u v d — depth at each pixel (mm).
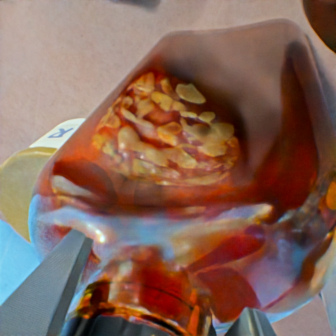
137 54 243
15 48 261
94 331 63
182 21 225
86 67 256
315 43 215
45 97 278
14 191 250
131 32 236
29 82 274
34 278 58
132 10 228
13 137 306
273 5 209
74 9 236
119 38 240
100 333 62
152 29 232
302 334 359
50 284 58
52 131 264
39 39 253
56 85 270
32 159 230
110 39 241
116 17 233
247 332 76
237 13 216
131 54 244
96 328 63
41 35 251
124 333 62
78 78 262
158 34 233
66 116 283
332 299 219
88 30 242
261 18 214
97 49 247
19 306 52
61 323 55
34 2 240
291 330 360
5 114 295
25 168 236
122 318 64
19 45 259
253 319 79
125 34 237
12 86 279
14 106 289
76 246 70
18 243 364
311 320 346
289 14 210
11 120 297
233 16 217
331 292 221
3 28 255
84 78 261
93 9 233
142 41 237
